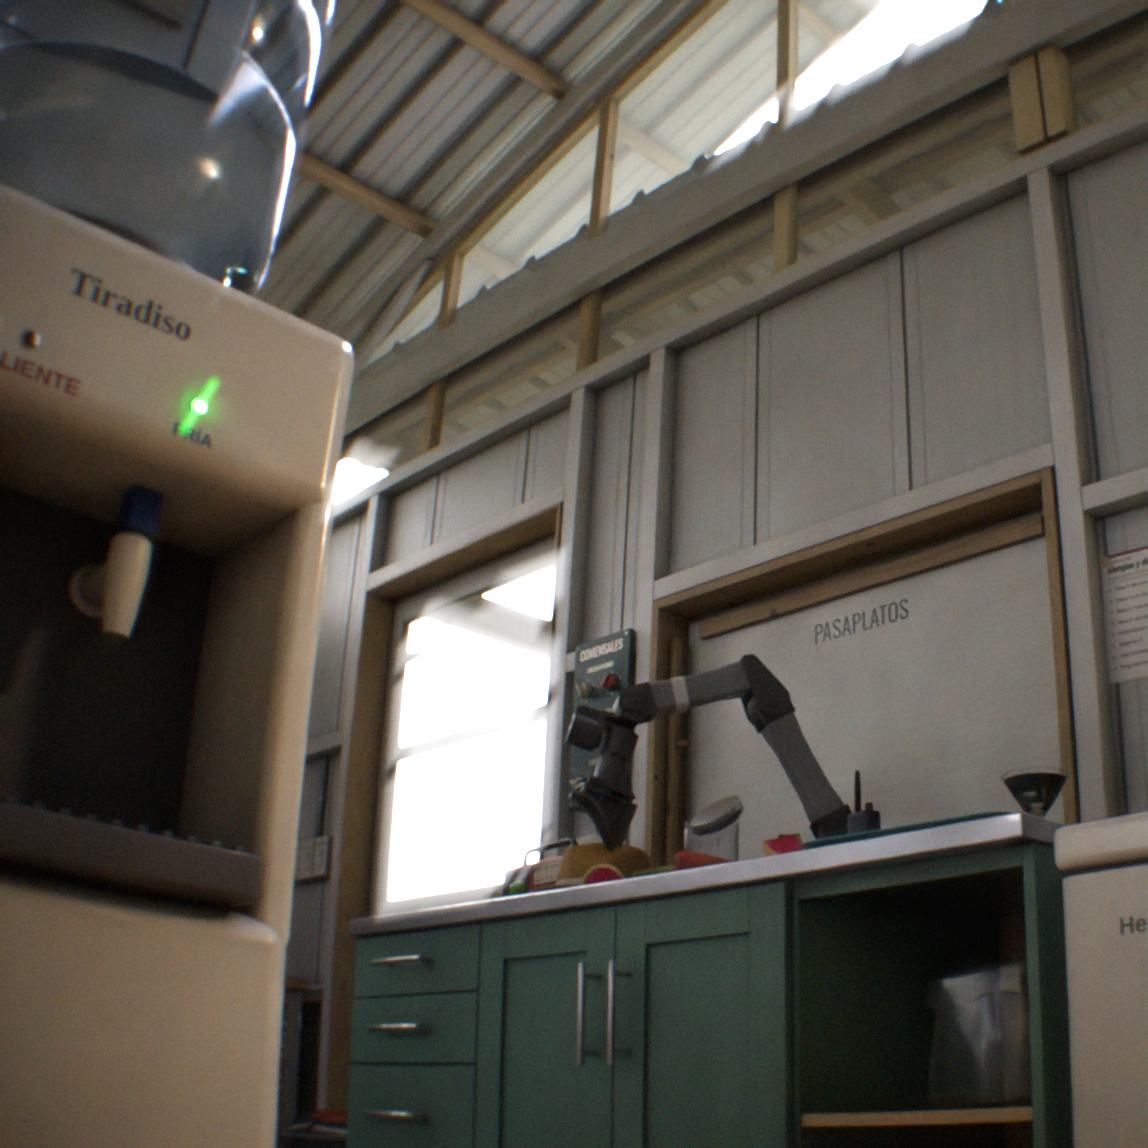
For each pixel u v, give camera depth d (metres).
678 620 3.344
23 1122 0.551
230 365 0.739
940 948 2.299
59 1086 0.570
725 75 4.526
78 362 0.662
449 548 3.985
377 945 2.681
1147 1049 1.544
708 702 2.522
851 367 3.187
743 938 2.080
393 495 4.379
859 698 2.961
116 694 0.753
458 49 4.167
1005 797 2.660
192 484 0.728
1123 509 2.606
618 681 3.305
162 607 0.789
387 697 4.186
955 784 2.743
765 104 4.689
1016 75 3.064
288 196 4.443
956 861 1.888
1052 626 2.575
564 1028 2.279
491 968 2.430
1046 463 2.695
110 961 0.608
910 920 2.252
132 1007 0.610
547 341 4.205
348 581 4.434
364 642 4.174
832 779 2.948
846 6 4.403
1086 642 2.527
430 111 4.329
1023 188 2.979
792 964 2.019
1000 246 2.993
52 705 0.719
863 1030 2.092
